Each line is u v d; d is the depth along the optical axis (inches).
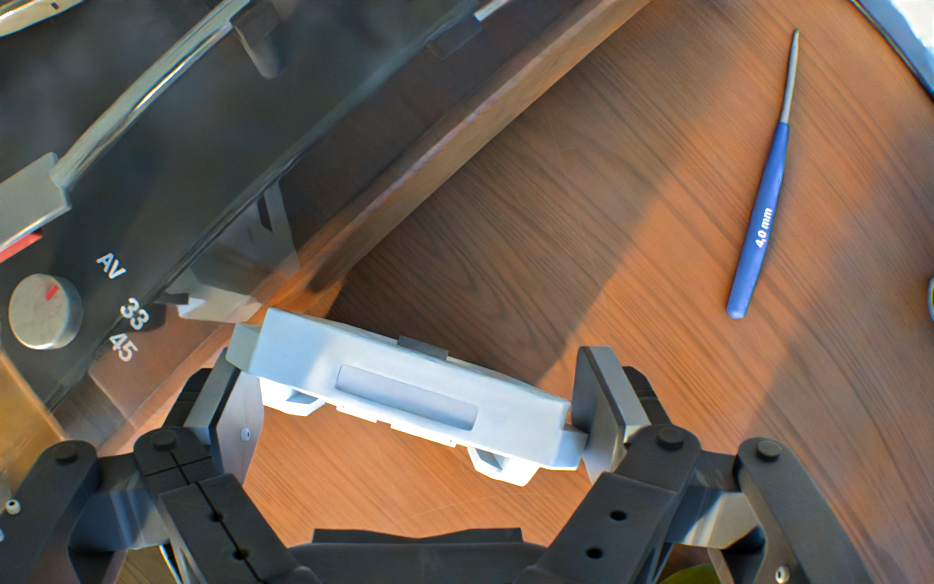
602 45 10.65
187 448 4.65
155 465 4.45
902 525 10.25
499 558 3.74
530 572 3.19
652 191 10.55
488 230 10.58
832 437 10.36
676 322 10.48
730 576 4.36
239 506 3.80
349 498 10.49
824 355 10.41
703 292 10.49
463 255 10.57
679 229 10.53
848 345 10.41
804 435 10.38
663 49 10.63
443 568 3.68
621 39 10.64
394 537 3.97
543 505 10.43
